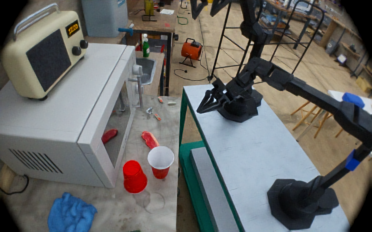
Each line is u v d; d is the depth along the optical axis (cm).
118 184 55.7
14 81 34.3
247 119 91.5
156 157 57.1
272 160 76.2
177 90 239.5
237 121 89.9
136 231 44.5
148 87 107.0
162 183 57.6
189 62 294.7
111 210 50.0
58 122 36.8
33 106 39.0
